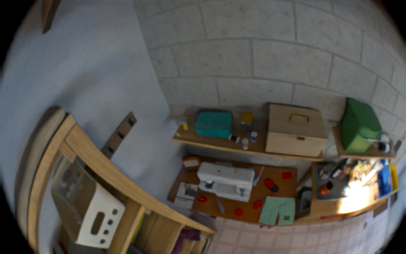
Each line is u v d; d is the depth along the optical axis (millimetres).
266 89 680
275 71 594
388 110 277
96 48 405
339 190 666
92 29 339
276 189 955
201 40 604
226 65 661
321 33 356
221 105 857
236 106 825
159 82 871
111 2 350
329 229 923
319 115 588
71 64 310
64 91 310
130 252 361
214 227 1439
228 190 969
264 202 919
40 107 200
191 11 495
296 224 1111
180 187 1128
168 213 428
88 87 426
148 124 841
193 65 716
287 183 974
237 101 798
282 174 1039
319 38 379
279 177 1029
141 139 794
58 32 171
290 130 568
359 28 187
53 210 192
